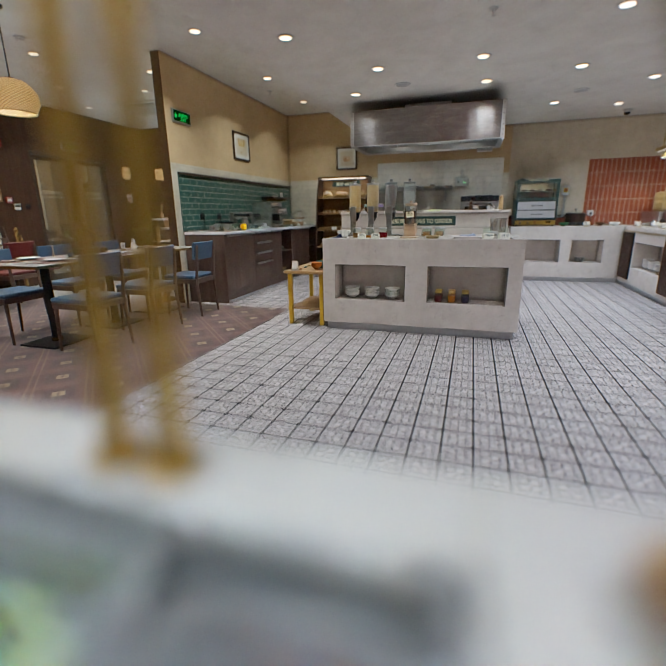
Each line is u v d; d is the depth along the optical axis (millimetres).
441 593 259
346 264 4113
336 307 4256
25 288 4106
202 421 2407
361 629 249
